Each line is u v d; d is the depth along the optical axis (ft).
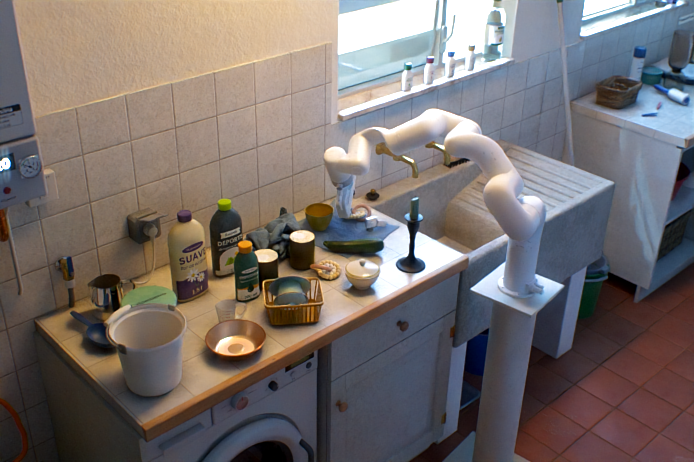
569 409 11.258
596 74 13.427
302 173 9.613
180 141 8.248
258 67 8.574
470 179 11.515
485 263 9.396
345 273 8.284
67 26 7.022
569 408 11.276
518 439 10.740
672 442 10.747
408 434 9.691
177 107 8.070
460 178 11.337
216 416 7.408
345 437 8.826
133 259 8.400
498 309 8.651
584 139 13.213
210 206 8.839
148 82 7.771
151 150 8.051
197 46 7.995
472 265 9.216
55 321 7.817
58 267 7.802
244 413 7.693
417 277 8.602
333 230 9.419
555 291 8.604
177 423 6.802
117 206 8.025
